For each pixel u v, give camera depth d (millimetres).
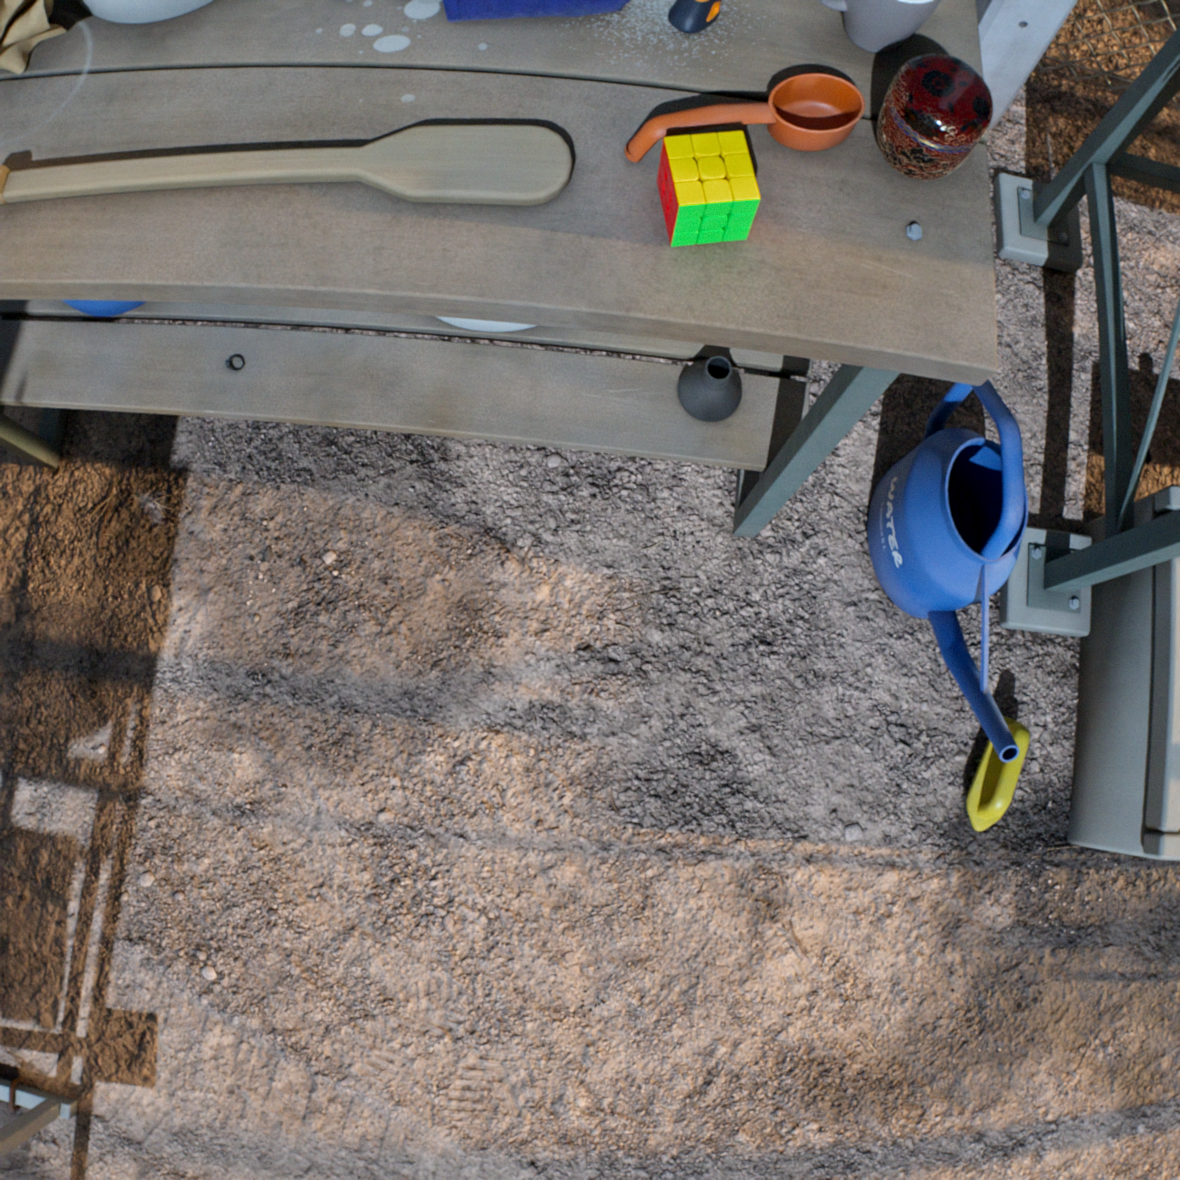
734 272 642
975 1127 1218
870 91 667
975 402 1366
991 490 1248
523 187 631
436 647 1305
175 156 632
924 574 1167
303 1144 1204
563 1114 1219
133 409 1127
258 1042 1224
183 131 655
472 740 1288
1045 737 1298
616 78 666
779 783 1286
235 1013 1229
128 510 1325
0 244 641
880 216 651
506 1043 1232
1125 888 1268
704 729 1295
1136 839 1095
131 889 1251
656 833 1275
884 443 1354
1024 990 1247
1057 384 1374
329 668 1299
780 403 1130
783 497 1106
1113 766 1180
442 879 1262
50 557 1314
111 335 1133
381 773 1280
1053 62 1464
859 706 1301
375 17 671
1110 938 1258
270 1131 1206
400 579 1317
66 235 642
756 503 1156
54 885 1247
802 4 678
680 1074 1229
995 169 1426
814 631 1314
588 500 1336
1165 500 1112
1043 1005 1244
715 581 1323
